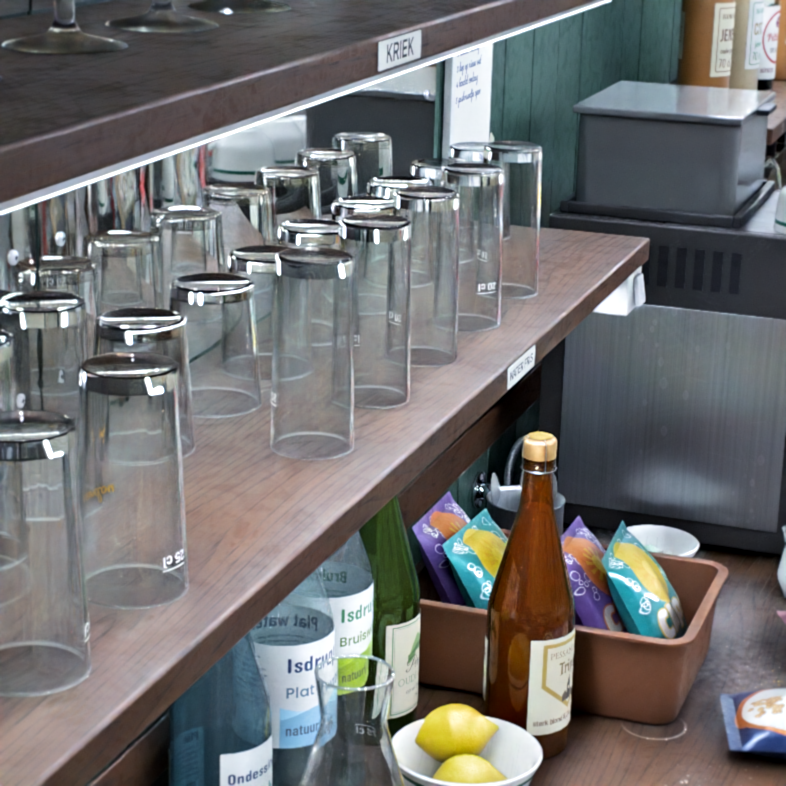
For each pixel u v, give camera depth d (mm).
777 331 2308
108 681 1000
